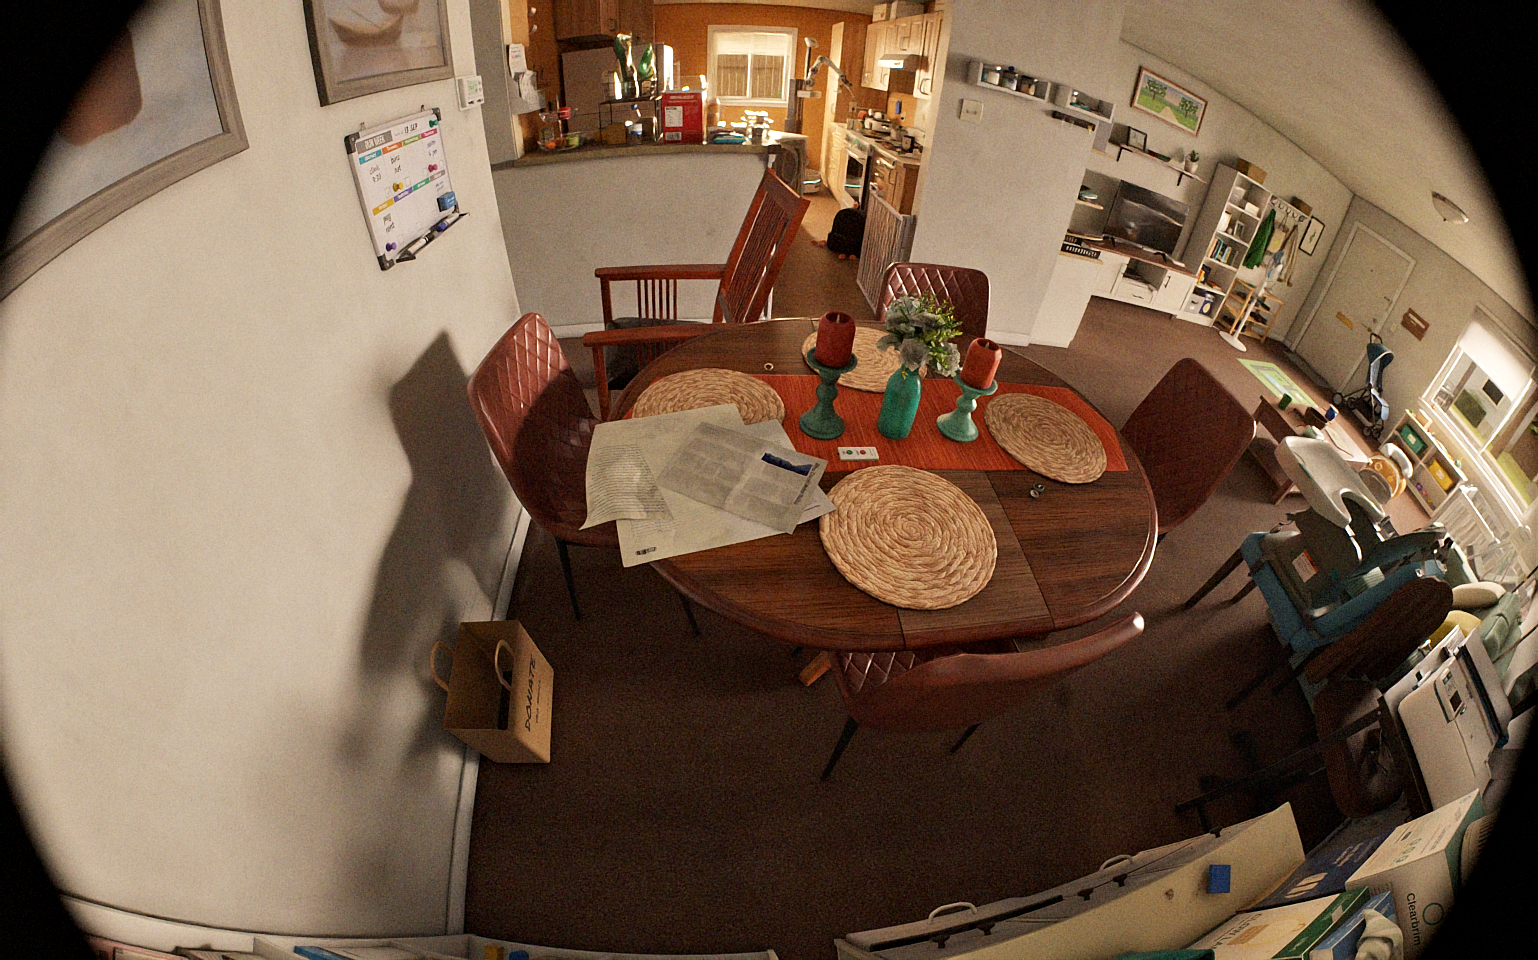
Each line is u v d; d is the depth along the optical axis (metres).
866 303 3.275
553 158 2.002
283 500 0.634
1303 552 1.139
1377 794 0.575
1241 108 2.434
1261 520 2.086
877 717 0.830
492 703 1.339
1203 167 2.996
